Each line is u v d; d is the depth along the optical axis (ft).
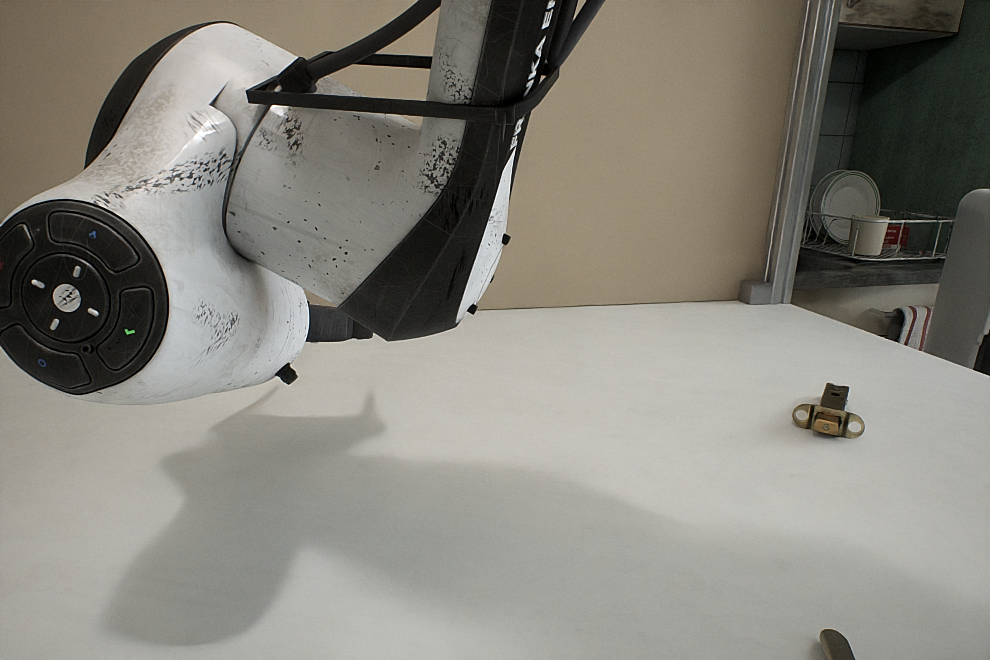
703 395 2.192
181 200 0.768
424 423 1.923
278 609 1.147
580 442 1.822
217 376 0.913
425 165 0.804
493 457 1.723
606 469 1.672
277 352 1.130
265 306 0.998
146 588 1.192
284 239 0.869
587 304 3.391
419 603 1.169
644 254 3.381
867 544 1.376
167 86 0.816
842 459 1.756
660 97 3.139
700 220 3.399
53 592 1.176
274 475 1.605
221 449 1.733
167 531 1.367
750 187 3.409
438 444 1.791
